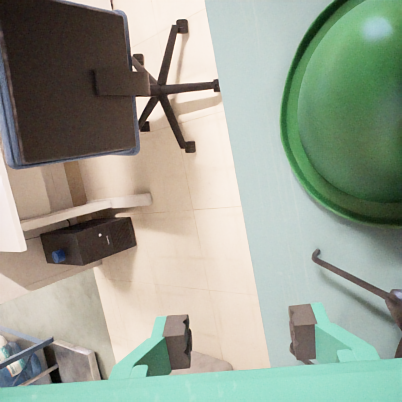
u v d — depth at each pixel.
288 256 0.503
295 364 0.536
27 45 0.939
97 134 1.137
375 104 0.278
